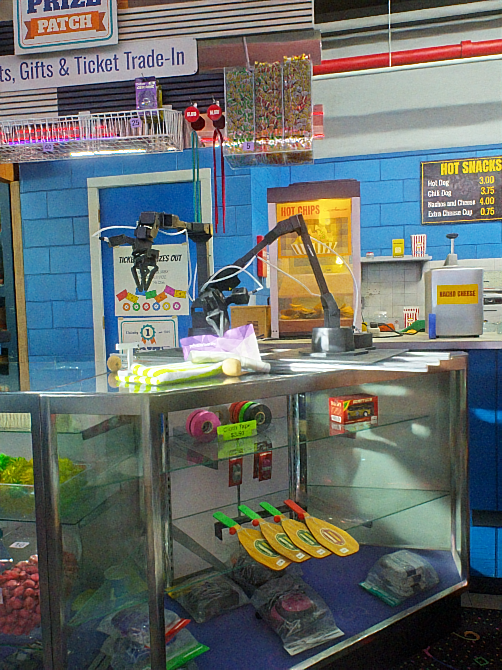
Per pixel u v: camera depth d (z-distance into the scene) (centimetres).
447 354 160.7
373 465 215.6
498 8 450.3
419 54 430.0
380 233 476.9
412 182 468.7
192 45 217.1
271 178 439.3
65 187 383.5
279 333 228.0
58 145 207.1
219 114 213.3
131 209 374.3
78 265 385.1
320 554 155.8
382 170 473.3
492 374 193.6
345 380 146.5
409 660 168.1
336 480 219.1
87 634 159.5
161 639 118.0
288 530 165.3
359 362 140.8
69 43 219.3
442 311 205.2
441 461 210.0
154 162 368.5
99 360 384.3
